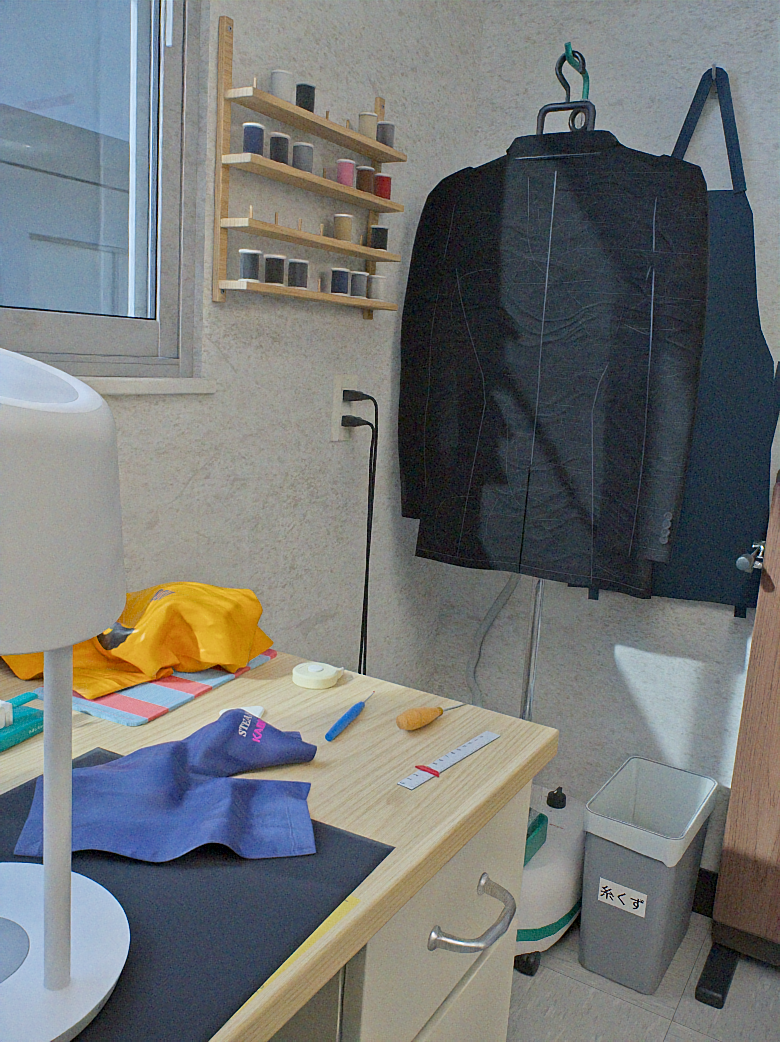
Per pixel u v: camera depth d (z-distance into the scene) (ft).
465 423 5.562
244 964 1.797
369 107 5.235
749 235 5.476
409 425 5.765
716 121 5.566
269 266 4.461
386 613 6.316
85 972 1.673
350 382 5.446
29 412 1.342
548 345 5.194
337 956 1.914
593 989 5.417
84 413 1.438
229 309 4.461
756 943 5.605
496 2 6.194
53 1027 1.537
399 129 5.544
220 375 4.475
